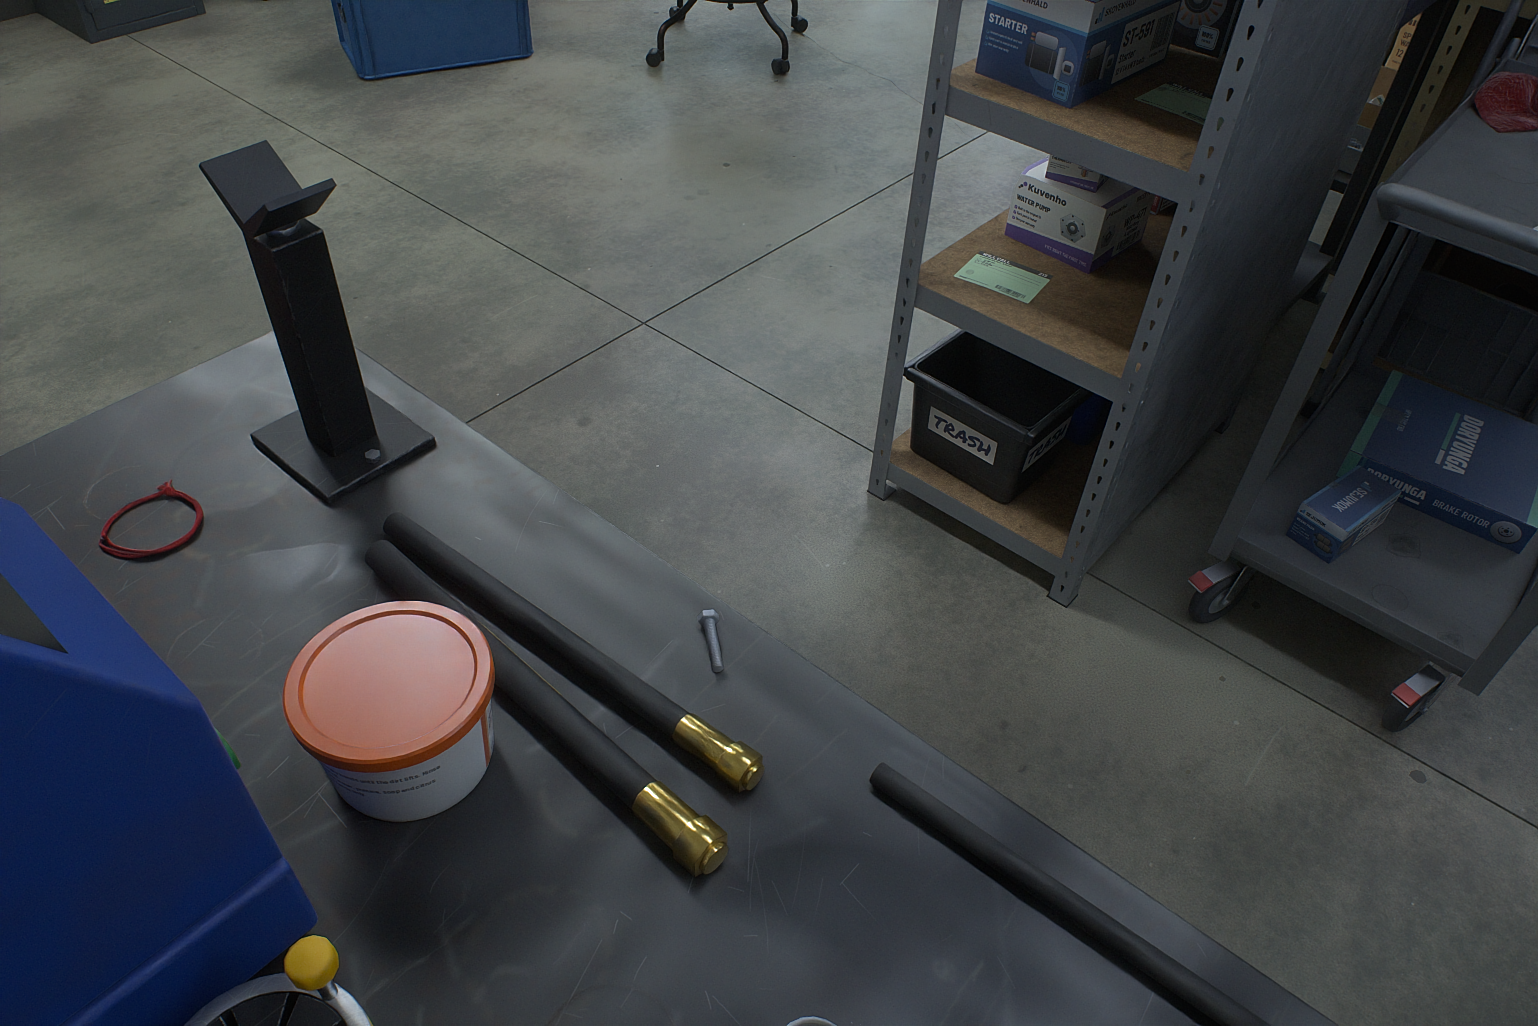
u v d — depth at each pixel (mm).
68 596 450
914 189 1732
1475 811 1712
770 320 2624
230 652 710
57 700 385
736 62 3778
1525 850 1664
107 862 440
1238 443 2364
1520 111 1670
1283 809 1700
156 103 3355
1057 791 1707
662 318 2609
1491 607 1763
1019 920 601
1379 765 1768
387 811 614
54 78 3464
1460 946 1546
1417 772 1761
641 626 742
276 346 955
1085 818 1674
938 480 2078
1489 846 1666
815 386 2441
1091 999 571
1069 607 1992
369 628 632
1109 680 1873
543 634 711
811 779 661
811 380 2457
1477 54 2452
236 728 668
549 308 2618
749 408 2373
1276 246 1889
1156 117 1549
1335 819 1691
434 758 587
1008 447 1938
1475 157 1559
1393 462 1924
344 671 609
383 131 3272
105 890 446
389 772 579
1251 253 1765
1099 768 1742
